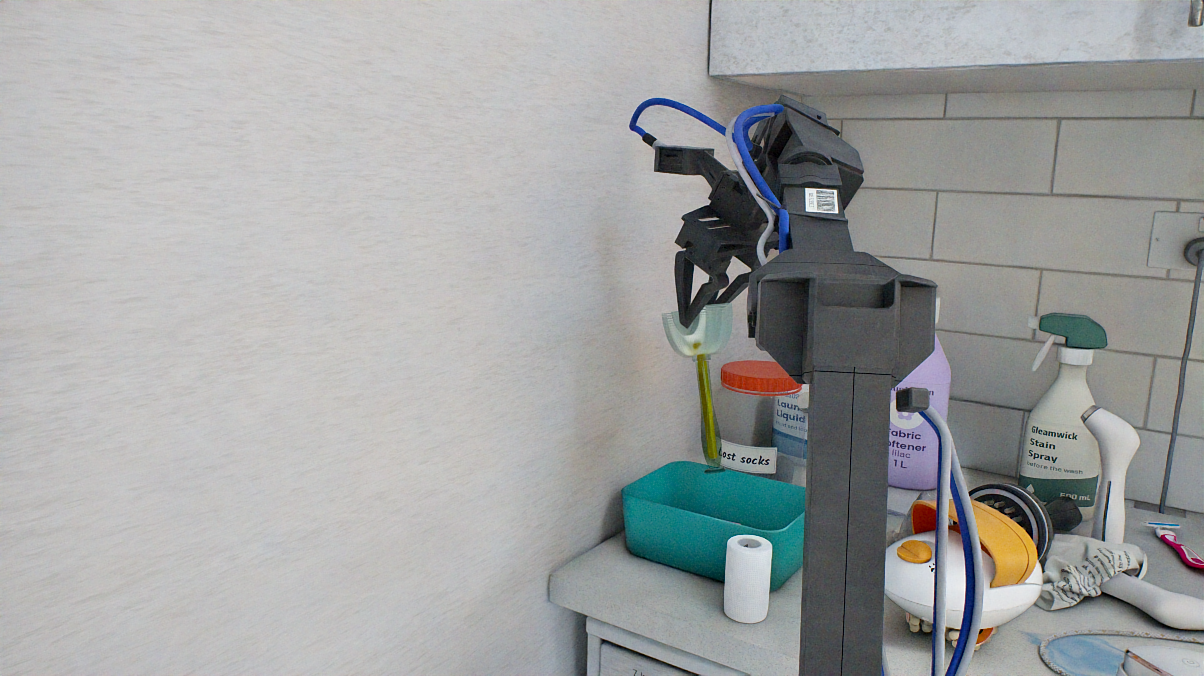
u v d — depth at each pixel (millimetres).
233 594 630
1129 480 1203
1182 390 1101
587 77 903
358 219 680
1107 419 987
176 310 566
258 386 625
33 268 491
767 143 748
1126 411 1192
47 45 482
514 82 810
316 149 639
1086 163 1173
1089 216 1181
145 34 526
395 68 691
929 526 889
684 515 949
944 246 1293
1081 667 794
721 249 793
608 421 1026
